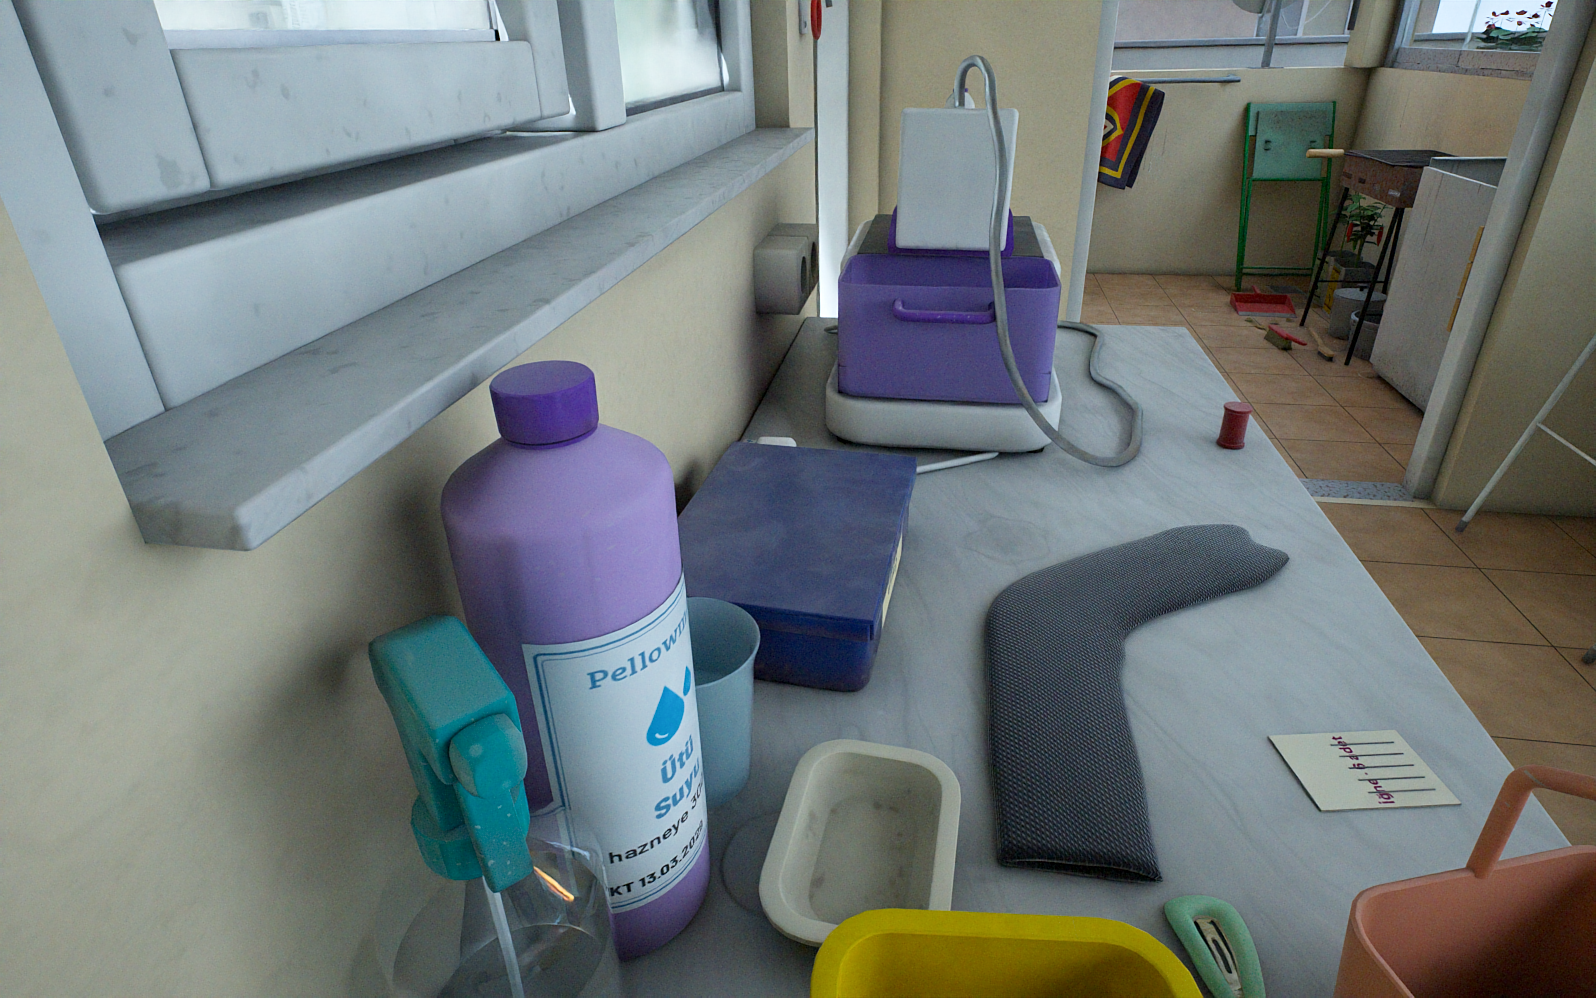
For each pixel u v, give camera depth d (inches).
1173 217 176.62
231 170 11.71
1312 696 19.45
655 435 23.35
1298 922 14.56
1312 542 25.21
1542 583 79.55
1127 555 24.22
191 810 9.14
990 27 80.01
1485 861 11.49
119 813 8.32
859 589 19.59
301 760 10.71
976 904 15.02
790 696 19.88
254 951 10.11
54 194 8.97
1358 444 106.64
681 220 20.81
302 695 10.67
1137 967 11.03
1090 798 16.53
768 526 22.20
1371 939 11.76
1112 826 15.90
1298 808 16.69
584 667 11.48
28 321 7.27
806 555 20.92
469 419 14.12
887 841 16.06
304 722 10.73
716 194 23.79
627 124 24.59
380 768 12.28
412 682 9.00
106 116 9.96
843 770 17.28
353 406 10.33
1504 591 78.60
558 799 12.49
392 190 14.51
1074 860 15.30
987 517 26.98
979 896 15.16
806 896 15.05
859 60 80.41
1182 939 14.10
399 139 15.20
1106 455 30.67
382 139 14.75
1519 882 11.89
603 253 17.38
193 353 10.71
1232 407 30.49
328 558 11.01
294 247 12.27
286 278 12.15
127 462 9.05
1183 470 29.49
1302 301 161.51
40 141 8.80
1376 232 154.14
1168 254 179.86
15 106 8.56
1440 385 90.11
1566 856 11.86
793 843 15.41
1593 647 68.93
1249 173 170.77
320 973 11.25
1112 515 26.90
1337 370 129.29
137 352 9.97
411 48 15.44
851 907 14.86
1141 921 14.65
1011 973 11.45
